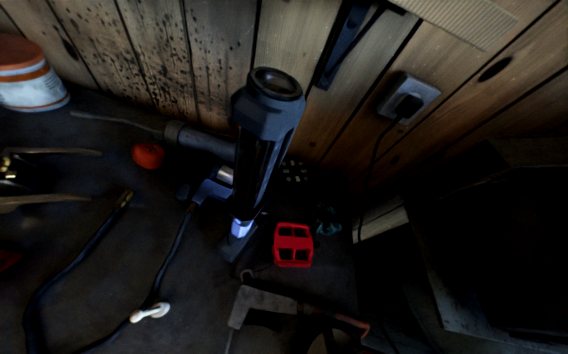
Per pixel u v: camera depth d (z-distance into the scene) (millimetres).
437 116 410
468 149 327
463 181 320
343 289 388
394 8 164
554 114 365
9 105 372
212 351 274
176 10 329
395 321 447
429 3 139
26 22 391
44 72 375
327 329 283
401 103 360
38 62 358
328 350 268
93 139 403
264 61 375
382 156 534
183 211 376
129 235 324
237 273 343
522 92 345
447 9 140
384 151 514
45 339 233
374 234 1007
